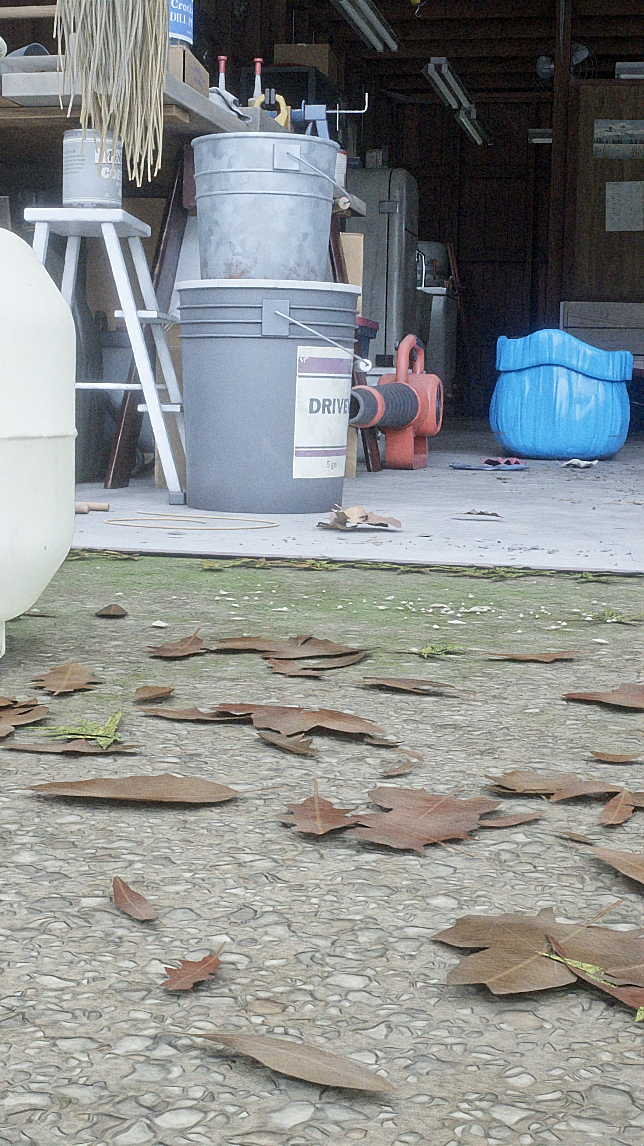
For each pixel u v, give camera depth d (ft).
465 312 43.172
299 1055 1.581
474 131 38.269
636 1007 1.756
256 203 8.410
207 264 8.628
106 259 12.592
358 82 37.969
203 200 8.588
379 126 42.078
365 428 12.928
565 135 30.160
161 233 10.114
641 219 30.000
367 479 11.921
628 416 16.105
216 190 8.488
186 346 8.660
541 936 1.970
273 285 8.311
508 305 42.924
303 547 6.801
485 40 37.407
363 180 30.551
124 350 11.669
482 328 43.127
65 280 9.769
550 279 30.512
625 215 30.050
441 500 9.855
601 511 9.247
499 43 37.351
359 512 7.590
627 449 19.599
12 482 3.593
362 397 11.202
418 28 35.728
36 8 10.400
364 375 13.088
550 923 2.013
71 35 7.945
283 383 8.428
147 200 12.541
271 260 8.469
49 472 3.712
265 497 8.519
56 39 18.980
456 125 42.382
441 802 2.629
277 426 8.461
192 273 10.441
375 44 28.588
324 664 3.936
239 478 8.518
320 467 8.613
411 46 37.763
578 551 6.847
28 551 3.663
